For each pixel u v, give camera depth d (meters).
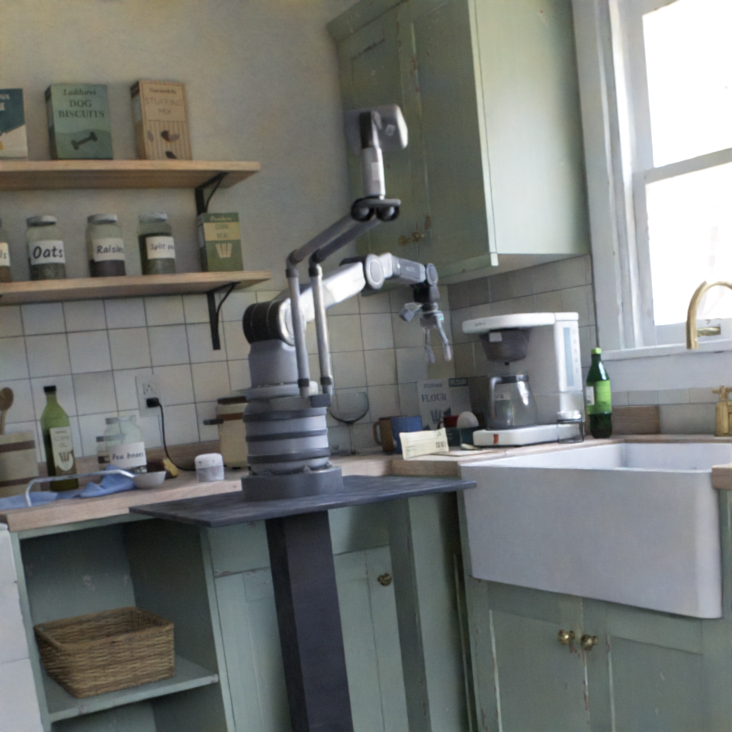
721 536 1.779
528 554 2.199
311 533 2.114
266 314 2.008
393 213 1.628
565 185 2.702
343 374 3.170
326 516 2.126
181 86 2.625
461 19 2.495
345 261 2.304
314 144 3.011
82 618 2.610
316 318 1.858
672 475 1.808
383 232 2.998
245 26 2.834
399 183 2.866
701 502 1.773
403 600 2.718
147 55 2.694
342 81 3.001
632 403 2.762
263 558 2.447
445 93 2.625
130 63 2.672
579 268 2.818
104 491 2.316
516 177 2.611
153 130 2.596
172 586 2.585
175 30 2.725
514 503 2.200
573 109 2.682
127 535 2.827
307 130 2.992
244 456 2.643
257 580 2.447
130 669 2.362
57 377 2.694
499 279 3.112
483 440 2.671
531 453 2.478
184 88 2.631
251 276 2.728
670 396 2.644
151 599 2.754
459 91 2.577
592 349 2.642
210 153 2.840
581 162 2.721
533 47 2.584
